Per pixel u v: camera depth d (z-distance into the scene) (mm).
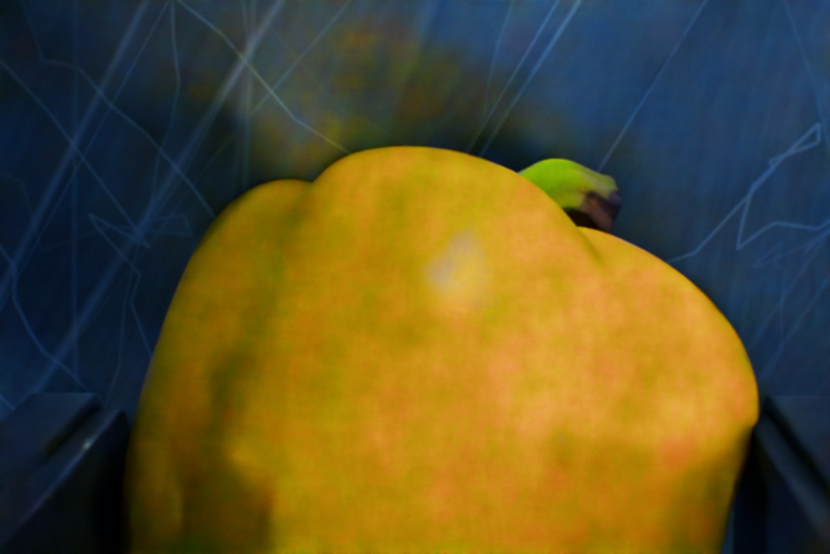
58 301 140
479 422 104
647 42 142
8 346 141
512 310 106
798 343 157
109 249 139
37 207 137
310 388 104
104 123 135
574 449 109
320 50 136
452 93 140
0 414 143
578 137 144
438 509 102
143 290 142
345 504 102
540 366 107
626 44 142
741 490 124
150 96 135
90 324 142
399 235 108
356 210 111
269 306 112
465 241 107
